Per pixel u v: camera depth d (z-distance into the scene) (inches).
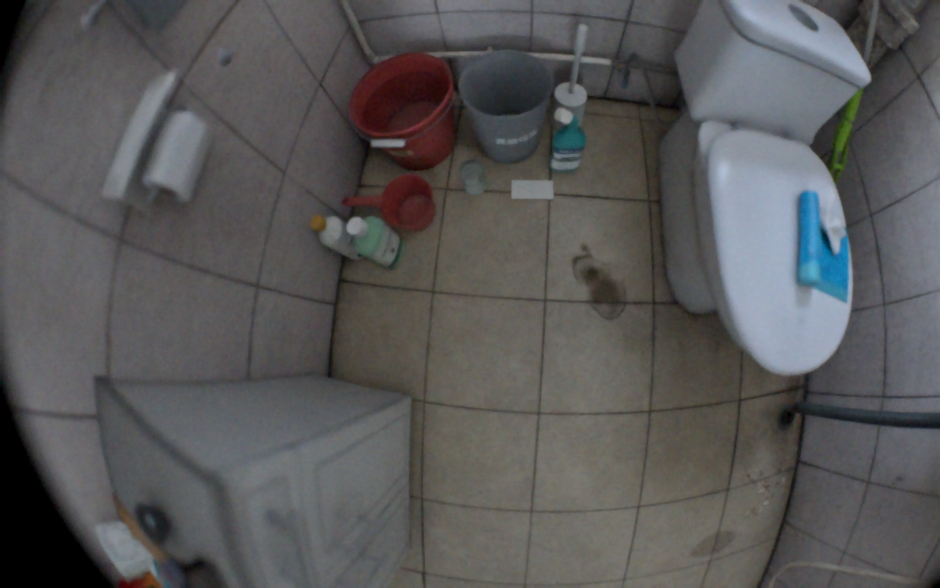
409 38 33.03
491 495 27.20
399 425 23.78
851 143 25.46
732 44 17.15
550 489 27.47
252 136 19.17
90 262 6.01
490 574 23.46
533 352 32.21
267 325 21.68
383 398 24.40
